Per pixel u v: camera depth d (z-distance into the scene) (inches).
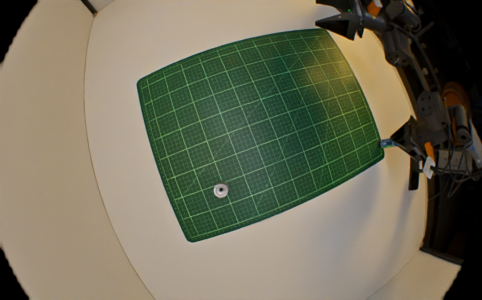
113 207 16.93
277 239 16.89
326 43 17.75
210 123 17.24
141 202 16.99
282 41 17.69
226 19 17.93
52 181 9.79
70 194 11.94
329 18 10.28
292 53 17.62
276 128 17.24
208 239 16.87
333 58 17.66
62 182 11.23
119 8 18.25
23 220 4.39
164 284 16.55
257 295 16.55
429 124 7.49
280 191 16.99
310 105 17.36
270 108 17.32
